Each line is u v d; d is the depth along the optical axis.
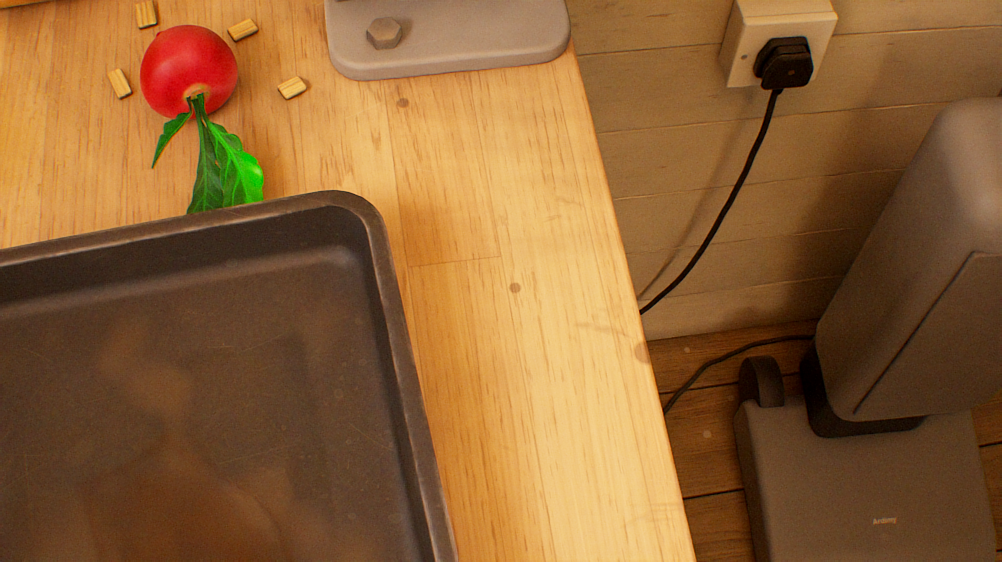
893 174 1.282
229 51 0.579
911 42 1.074
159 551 0.486
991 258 0.942
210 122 0.571
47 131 0.596
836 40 1.057
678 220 1.297
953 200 0.930
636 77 1.063
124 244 0.525
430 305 0.553
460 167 0.592
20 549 0.483
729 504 1.449
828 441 1.405
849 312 1.190
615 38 1.011
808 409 1.413
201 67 0.567
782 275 1.454
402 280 0.559
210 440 0.512
